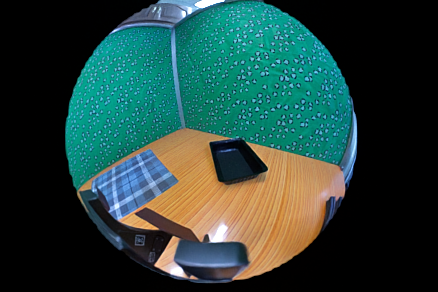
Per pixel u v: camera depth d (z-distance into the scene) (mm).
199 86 485
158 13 240
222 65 363
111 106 301
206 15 240
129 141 419
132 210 165
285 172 256
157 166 340
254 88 334
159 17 285
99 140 273
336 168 162
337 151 168
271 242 93
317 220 71
